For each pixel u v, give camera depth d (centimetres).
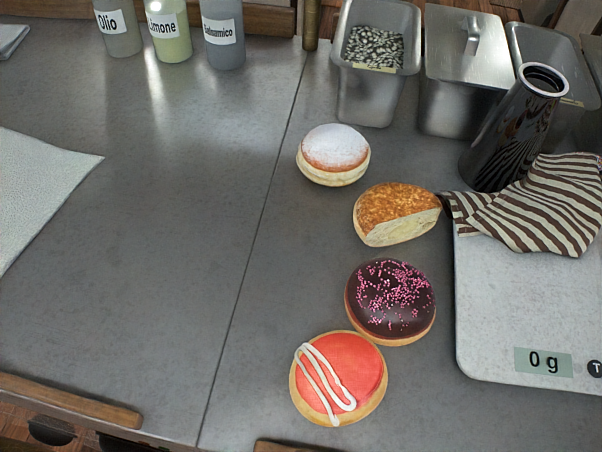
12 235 47.6
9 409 57.0
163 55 65.3
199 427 37.4
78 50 68.5
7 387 36.2
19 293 43.9
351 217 50.7
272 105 61.5
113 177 53.2
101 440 47.7
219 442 36.7
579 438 37.0
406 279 40.3
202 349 41.3
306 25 65.6
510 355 39.8
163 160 55.0
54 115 59.5
